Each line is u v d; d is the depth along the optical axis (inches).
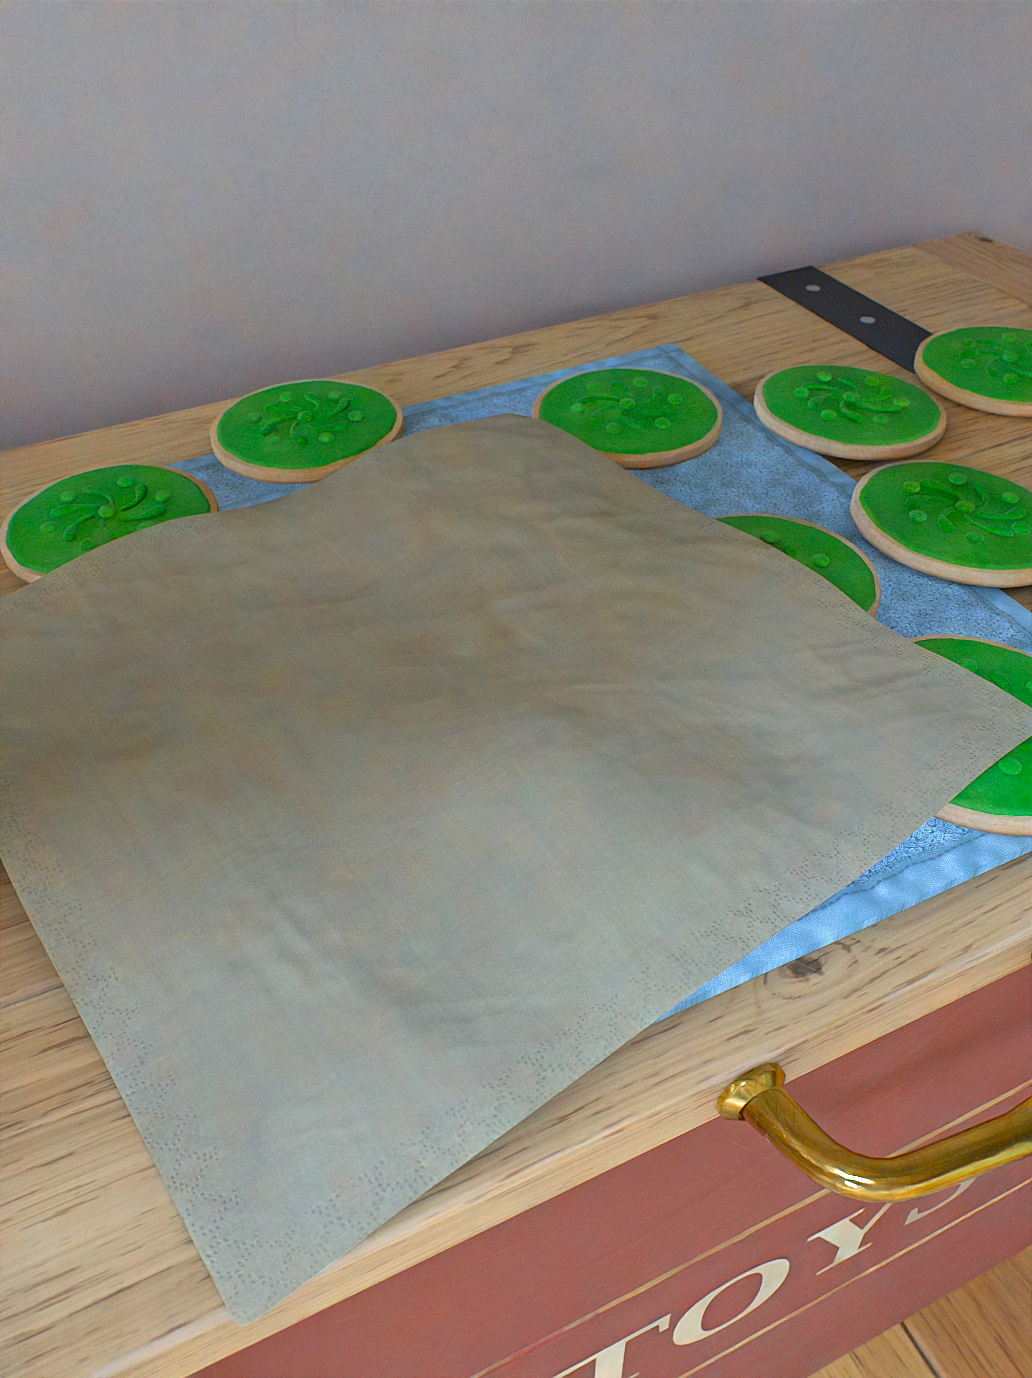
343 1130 10.99
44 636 16.66
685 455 20.11
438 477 18.99
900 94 26.90
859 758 14.27
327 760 14.24
